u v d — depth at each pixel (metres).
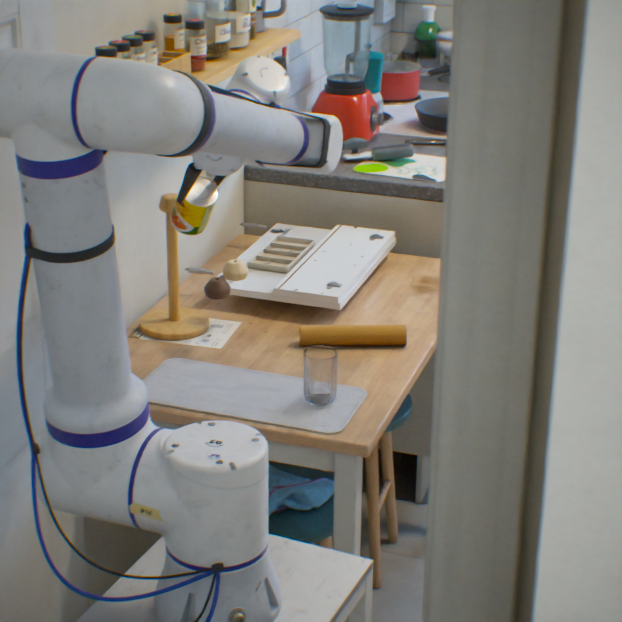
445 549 1.059
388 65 4.098
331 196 3.418
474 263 0.963
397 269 3.230
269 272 3.053
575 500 0.680
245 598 1.995
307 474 2.903
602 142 0.610
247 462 1.926
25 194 1.796
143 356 2.745
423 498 3.691
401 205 3.364
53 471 2.014
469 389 0.999
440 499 1.045
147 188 2.925
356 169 3.444
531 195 0.924
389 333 2.785
